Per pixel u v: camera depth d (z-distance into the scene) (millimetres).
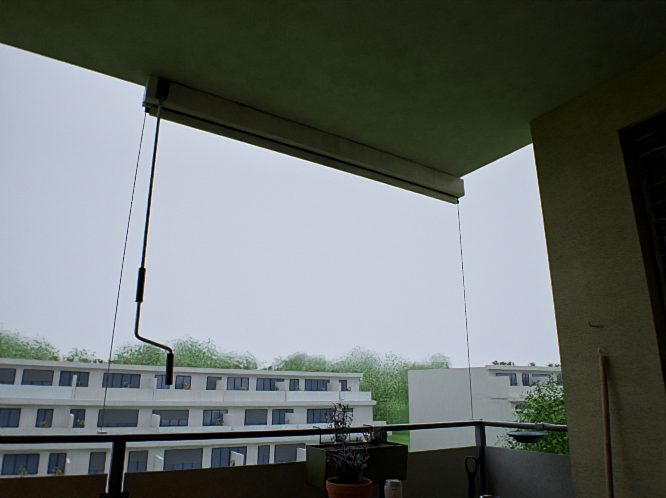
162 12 1611
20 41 1735
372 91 2053
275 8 1597
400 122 2293
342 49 1796
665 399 1559
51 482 1388
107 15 1619
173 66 1895
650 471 1556
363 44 1767
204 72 1933
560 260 1999
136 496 1504
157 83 1919
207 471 1645
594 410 1764
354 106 2166
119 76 1954
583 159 1979
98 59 1847
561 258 1997
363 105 2158
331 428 1839
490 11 1593
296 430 1843
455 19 1634
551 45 1745
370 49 1793
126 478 1502
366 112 2213
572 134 2043
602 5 1545
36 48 1776
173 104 1965
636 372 1657
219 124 2118
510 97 2075
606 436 1651
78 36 1718
